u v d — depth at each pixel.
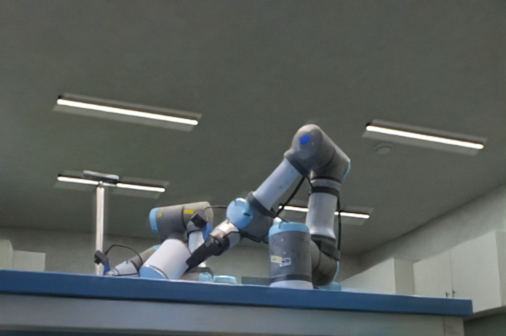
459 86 3.612
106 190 5.272
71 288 0.580
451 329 0.749
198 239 1.455
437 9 2.903
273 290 0.658
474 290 5.097
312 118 3.993
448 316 0.751
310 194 1.239
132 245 6.708
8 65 3.331
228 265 7.071
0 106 3.782
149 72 3.419
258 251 7.232
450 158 4.675
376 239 6.954
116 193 5.349
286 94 3.680
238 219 1.203
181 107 3.824
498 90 3.664
